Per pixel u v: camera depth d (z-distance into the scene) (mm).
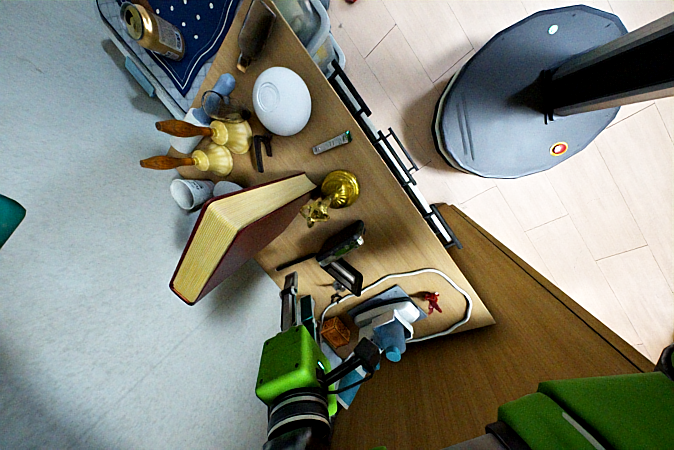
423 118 957
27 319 240
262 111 286
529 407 129
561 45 580
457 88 687
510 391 317
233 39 340
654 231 860
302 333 225
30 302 248
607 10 681
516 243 1042
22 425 206
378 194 367
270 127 307
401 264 408
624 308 1006
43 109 363
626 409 114
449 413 343
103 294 299
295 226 453
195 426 299
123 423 253
